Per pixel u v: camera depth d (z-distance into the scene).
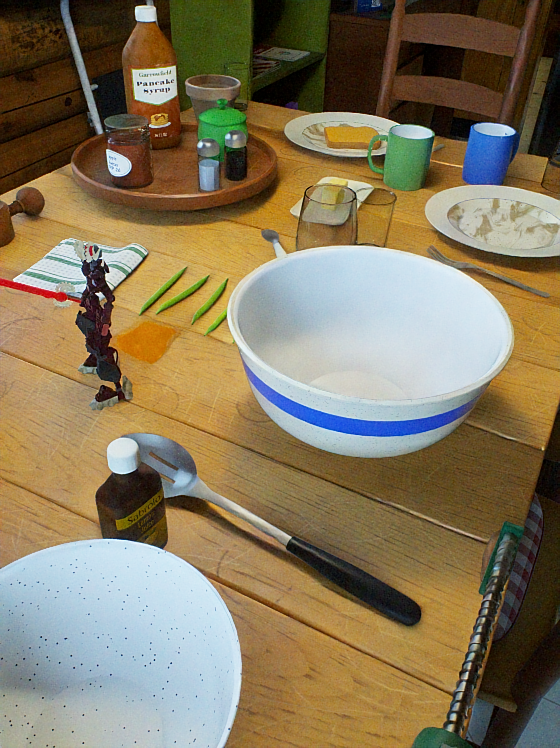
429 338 0.767
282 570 0.572
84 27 1.825
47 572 0.476
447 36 1.620
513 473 0.672
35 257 0.983
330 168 1.303
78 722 0.465
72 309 0.878
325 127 1.429
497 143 1.194
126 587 0.494
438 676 0.503
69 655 0.491
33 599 0.478
